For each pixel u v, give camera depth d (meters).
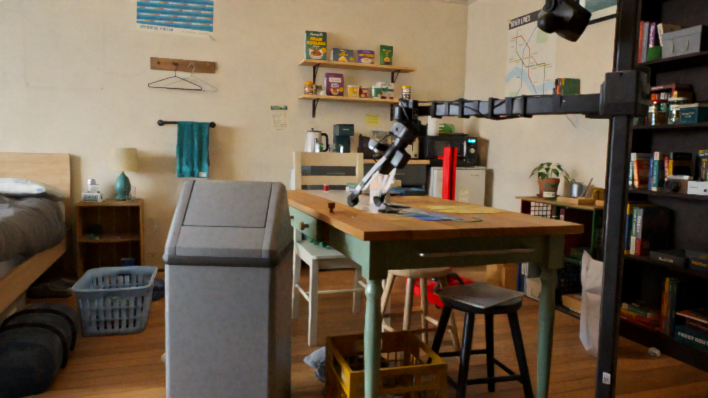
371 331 1.519
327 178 2.974
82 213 3.841
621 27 1.190
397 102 4.514
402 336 1.990
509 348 2.598
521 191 4.111
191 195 1.716
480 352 2.051
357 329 2.826
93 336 2.639
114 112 3.965
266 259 1.590
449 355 2.018
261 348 1.620
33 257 2.846
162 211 4.140
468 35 4.828
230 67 4.206
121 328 2.668
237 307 1.611
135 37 3.964
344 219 1.670
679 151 2.779
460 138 4.404
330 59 4.401
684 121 2.475
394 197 2.537
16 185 3.302
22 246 2.504
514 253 1.666
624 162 1.200
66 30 3.815
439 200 2.423
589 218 3.295
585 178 3.473
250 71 4.260
